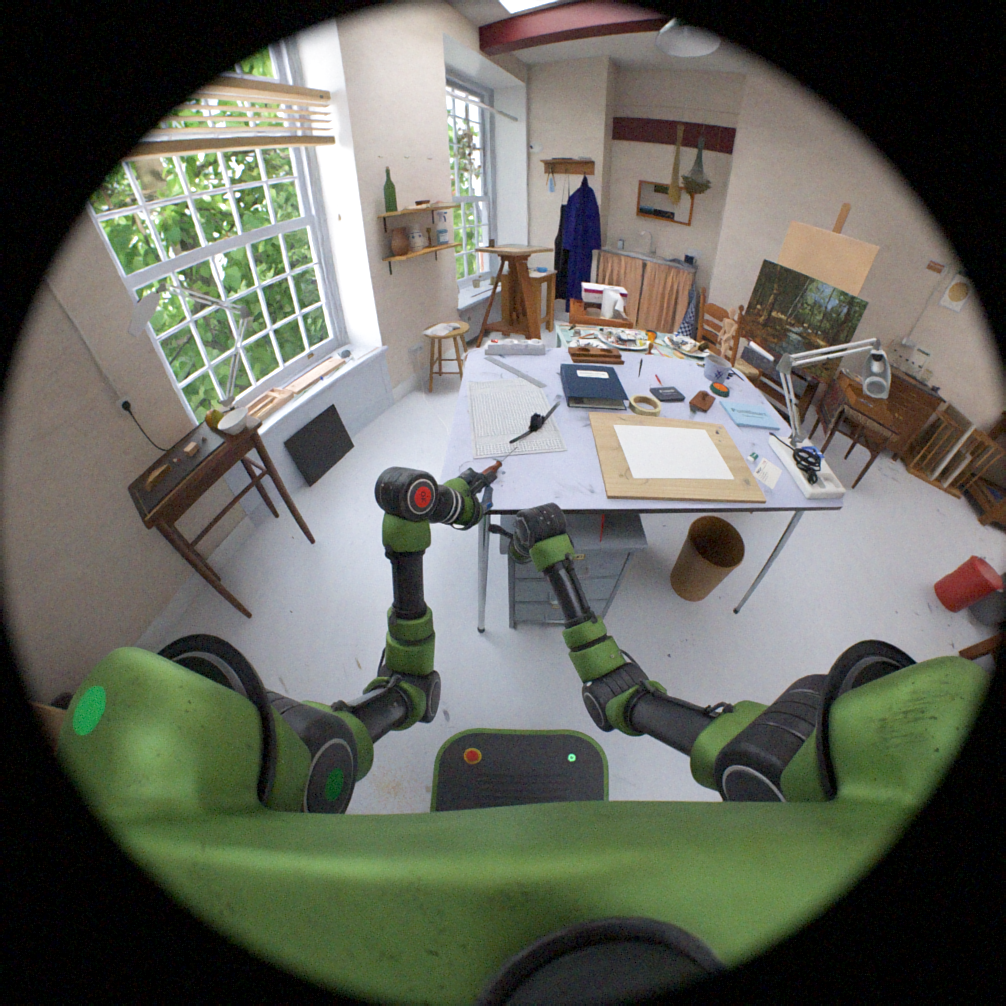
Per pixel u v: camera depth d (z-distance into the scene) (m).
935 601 1.144
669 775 0.906
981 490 1.575
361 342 2.175
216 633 1.244
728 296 2.524
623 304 2.304
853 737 0.101
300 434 1.770
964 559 1.302
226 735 0.109
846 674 0.142
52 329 0.507
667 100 1.651
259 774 0.117
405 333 2.264
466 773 0.773
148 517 0.784
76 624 0.760
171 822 0.065
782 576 1.418
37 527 0.601
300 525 1.505
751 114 1.303
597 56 1.430
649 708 0.401
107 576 0.885
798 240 1.610
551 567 0.624
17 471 0.518
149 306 0.662
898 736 0.082
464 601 1.429
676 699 0.374
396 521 0.503
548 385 1.118
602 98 1.693
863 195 1.261
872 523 1.605
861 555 1.443
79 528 0.749
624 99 1.788
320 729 0.195
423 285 2.191
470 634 1.330
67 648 0.723
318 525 1.702
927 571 1.291
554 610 1.237
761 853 0.051
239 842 0.059
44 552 0.632
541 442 0.911
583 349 1.295
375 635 1.316
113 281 0.616
